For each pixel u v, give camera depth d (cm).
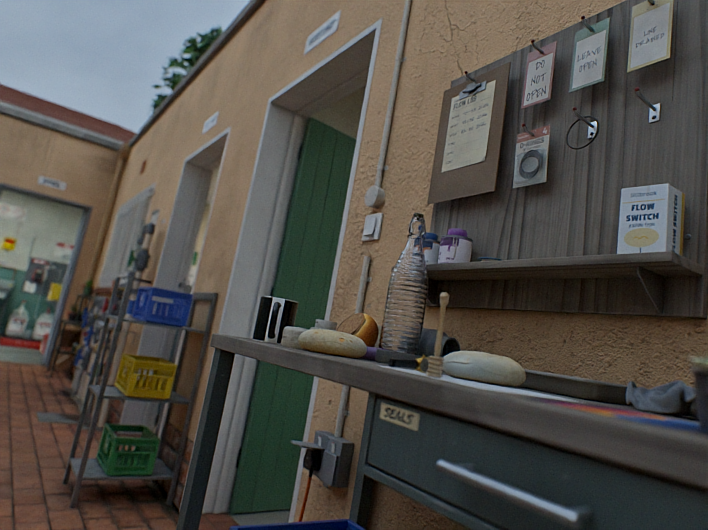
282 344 97.8
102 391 227.2
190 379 264.2
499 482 46.3
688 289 80.5
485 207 120.7
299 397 265.8
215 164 387.4
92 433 223.9
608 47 103.8
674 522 34.6
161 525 215.4
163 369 245.9
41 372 577.8
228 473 244.0
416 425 56.5
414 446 56.0
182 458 247.4
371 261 157.0
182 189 394.2
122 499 237.3
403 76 168.2
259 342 96.2
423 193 144.4
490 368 70.7
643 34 94.1
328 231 282.4
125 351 403.1
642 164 91.8
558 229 102.8
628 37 100.6
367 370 64.5
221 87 360.6
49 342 646.6
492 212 118.5
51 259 874.2
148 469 238.4
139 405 366.7
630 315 88.2
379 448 60.6
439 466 47.6
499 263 99.2
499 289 111.3
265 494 250.9
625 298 88.3
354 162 180.7
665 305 82.7
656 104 92.2
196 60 1089.9
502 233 114.5
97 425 363.1
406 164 154.6
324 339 88.3
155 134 539.7
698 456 33.5
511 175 116.6
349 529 118.5
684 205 84.1
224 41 378.2
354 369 66.8
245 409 250.9
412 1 175.4
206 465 106.2
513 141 118.7
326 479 139.6
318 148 280.4
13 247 839.5
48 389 481.3
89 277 633.1
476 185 119.9
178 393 274.2
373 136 174.4
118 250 556.1
